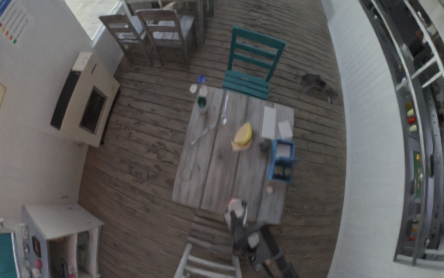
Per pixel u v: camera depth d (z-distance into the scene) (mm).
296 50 2133
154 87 1903
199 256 1339
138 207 1475
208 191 858
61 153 1177
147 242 1358
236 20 2281
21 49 505
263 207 829
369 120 1316
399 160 767
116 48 1879
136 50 2096
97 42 1459
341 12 1909
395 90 895
